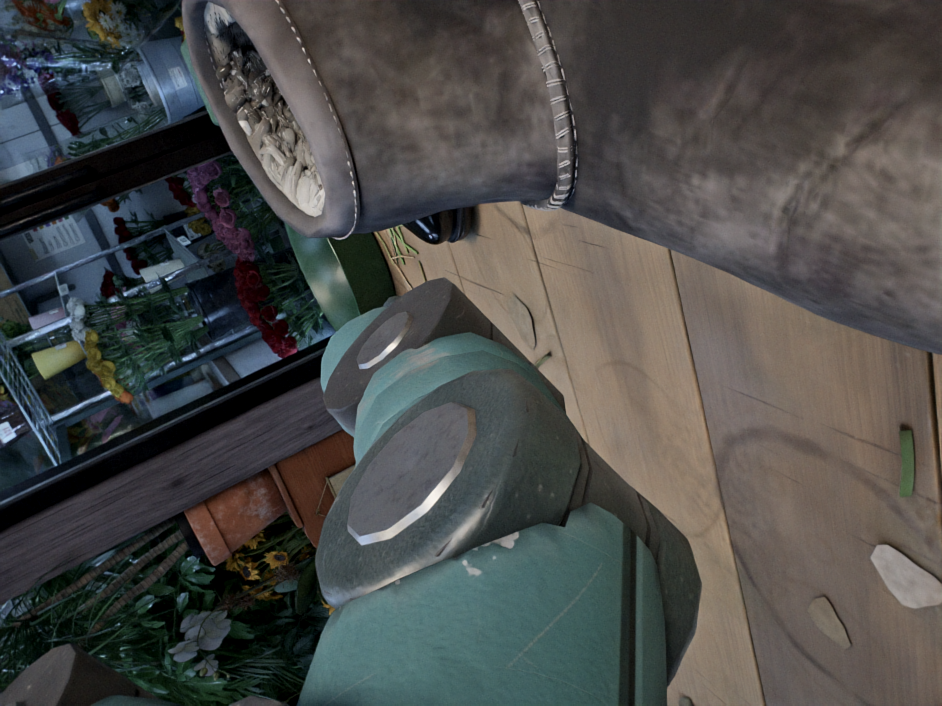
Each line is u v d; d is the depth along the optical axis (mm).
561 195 257
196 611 3375
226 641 4297
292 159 302
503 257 556
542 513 60
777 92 203
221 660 4458
